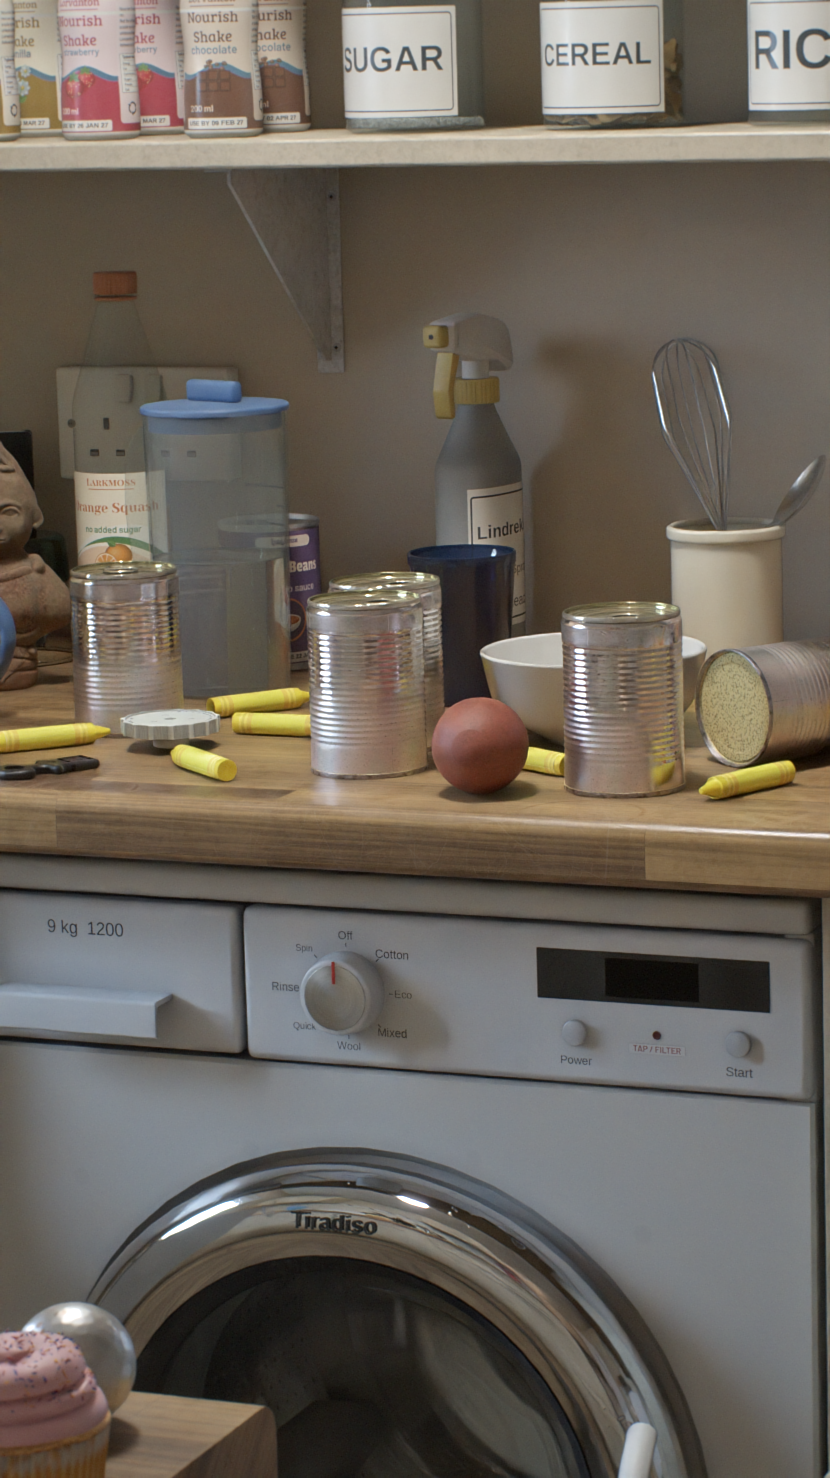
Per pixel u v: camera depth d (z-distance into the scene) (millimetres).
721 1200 2515
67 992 2642
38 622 2973
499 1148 2566
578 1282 2536
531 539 3070
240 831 2529
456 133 2867
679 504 3021
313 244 3062
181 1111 2649
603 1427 2519
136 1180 2670
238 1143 2637
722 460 2937
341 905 2578
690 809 2465
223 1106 2636
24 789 2593
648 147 2751
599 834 2438
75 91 2941
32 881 2659
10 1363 1322
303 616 3029
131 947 2637
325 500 3129
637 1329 2561
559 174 3012
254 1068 2623
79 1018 2631
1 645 2837
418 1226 2547
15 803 2586
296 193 3030
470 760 2496
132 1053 2657
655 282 2998
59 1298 2708
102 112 2939
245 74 2910
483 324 2981
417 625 2595
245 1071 2626
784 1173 2496
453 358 2960
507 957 2537
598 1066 2527
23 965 2670
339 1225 2563
